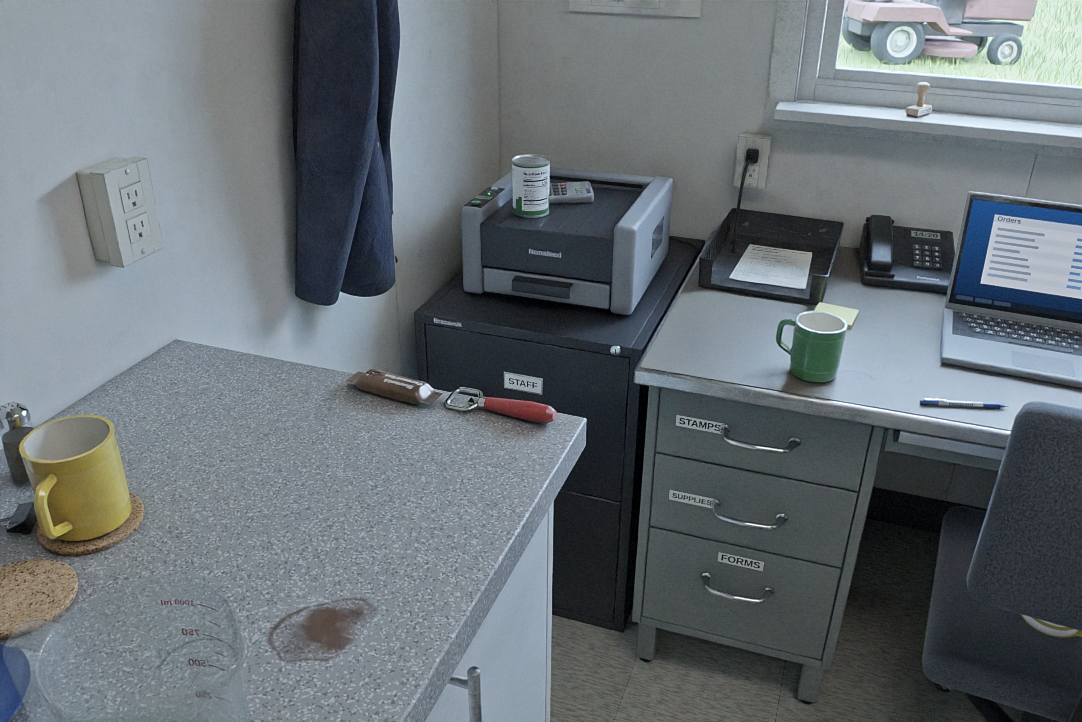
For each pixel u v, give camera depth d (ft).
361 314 5.675
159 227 3.651
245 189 4.377
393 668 2.352
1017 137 5.748
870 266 6.026
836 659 6.285
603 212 6.040
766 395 4.797
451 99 6.376
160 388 3.660
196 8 3.842
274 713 2.217
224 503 2.979
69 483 2.647
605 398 5.669
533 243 5.780
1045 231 5.342
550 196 6.184
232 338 4.477
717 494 5.343
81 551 2.731
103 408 3.517
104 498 2.736
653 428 5.294
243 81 4.222
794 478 5.114
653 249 6.131
